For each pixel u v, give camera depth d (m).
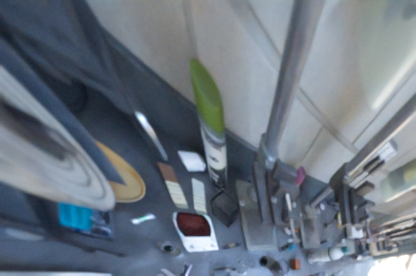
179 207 0.357
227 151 0.411
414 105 0.339
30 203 0.258
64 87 0.304
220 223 0.421
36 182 0.155
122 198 0.307
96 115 0.315
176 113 0.336
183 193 0.355
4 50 0.179
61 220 0.265
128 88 0.264
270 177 0.281
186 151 0.388
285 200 0.303
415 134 0.569
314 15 0.204
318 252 0.592
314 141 0.457
